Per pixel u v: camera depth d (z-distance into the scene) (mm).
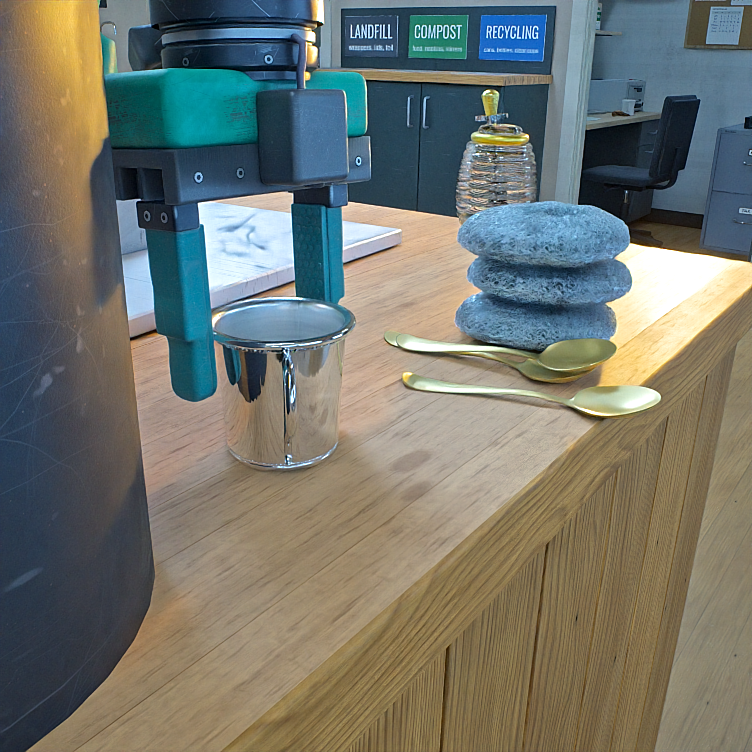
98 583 230
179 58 310
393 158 3862
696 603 1738
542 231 468
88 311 212
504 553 343
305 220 381
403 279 662
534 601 453
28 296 188
